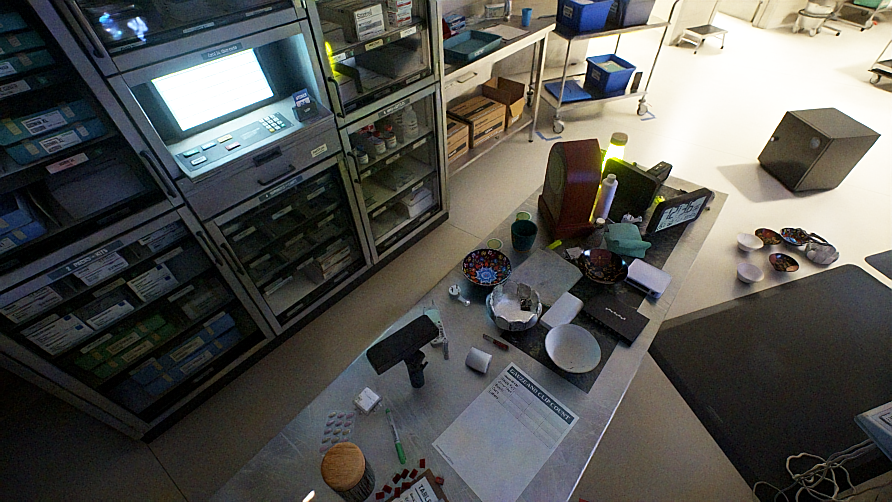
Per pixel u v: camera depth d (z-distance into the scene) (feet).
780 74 13.672
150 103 4.463
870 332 6.522
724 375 6.117
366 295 7.605
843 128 8.420
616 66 11.609
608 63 11.773
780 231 8.073
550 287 3.967
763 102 12.313
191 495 5.315
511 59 14.192
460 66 7.475
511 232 4.218
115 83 3.488
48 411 6.243
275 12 4.181
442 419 3.109
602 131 11.519
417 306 3.897
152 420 5.494
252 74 4.747
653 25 10.067
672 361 6.320
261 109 4.904
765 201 9.011
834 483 4.974
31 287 3.741
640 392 6.028
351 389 3.319
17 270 3.603
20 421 6.149
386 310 7.333
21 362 3.974
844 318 6.730
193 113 4.444
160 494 5.341
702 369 6.202
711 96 12.753
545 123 12.003
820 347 6.374
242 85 4.707
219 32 3.889
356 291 7.687
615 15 10.141
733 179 9.638
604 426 3.017
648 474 5.245
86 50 3.277
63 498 5.360
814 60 14.369
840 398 5.791
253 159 4.755
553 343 3.412
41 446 5.864
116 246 4.111
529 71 14.731
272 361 6.690
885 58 14.212
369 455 2.947
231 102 4.679
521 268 4.171
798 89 12.822
